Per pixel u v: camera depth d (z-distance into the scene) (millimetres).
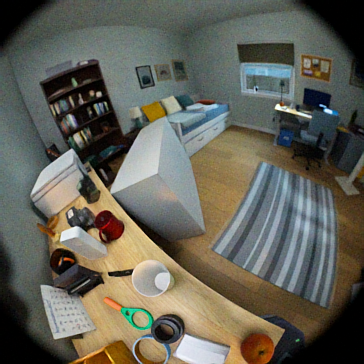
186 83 2722
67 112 1135
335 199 786
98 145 1881
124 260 321
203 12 1013
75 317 134
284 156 1667
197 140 2090
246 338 90
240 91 2298
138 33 1366
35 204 413
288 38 799
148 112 2158
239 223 1093
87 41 944
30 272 176
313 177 1168
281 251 738
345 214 592
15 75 477
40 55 596
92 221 411
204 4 783
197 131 2037
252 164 1700
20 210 308
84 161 1671
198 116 1942
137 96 2052
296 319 260
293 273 547
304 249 642
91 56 1137
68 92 1062
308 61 831
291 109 1491
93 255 308
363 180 584
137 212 788
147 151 846
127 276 279
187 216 830
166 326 161
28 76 629
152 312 193
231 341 103
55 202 506
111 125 1920
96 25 834
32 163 645
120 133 1891
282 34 816
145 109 2142
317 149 1343
